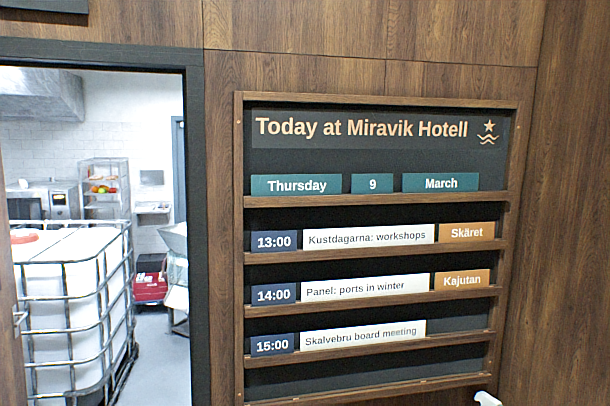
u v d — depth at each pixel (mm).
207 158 1084
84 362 2419
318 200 1113
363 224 1207
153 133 4443
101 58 980
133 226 4579
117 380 2902
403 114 1170
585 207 1113
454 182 1214
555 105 1196
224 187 1108
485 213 1294
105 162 3801
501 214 1302
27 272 2329
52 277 2336
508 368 1401
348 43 1110
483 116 1228
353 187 1145
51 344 2400
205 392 1202
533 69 1250
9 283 1934
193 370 1250
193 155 1069
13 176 4222
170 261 3660
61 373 2439
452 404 1425
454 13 1161
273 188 1095
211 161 1088
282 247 1131
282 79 1089
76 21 960
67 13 953
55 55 958
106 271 2619
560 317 1198
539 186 1256
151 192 4553
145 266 4364
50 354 2410
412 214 1237
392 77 1155
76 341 2418
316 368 1263
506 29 1205
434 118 1194
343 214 1187
